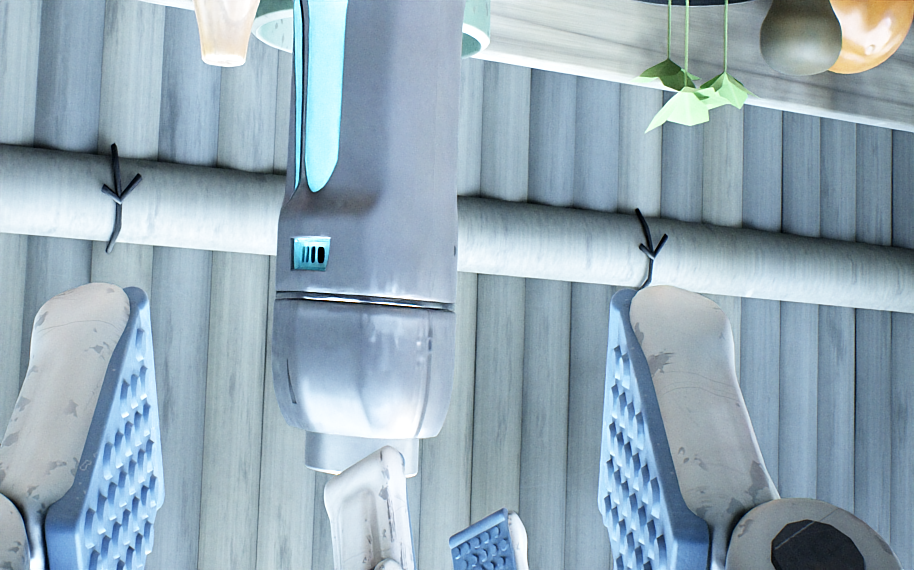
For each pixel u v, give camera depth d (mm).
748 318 1138
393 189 473
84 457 137
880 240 1200
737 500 128
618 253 1062
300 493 954
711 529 127
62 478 134
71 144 900
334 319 469
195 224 919
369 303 475
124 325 153
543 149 1059
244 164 951
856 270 1166
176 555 913
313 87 486
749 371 1134
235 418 936
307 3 496
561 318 1056
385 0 478
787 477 1145
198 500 929
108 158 907
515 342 1036
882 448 1186
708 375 143
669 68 676
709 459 132
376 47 478
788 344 1154
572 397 1061
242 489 936
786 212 1163
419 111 481
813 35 724
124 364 149
